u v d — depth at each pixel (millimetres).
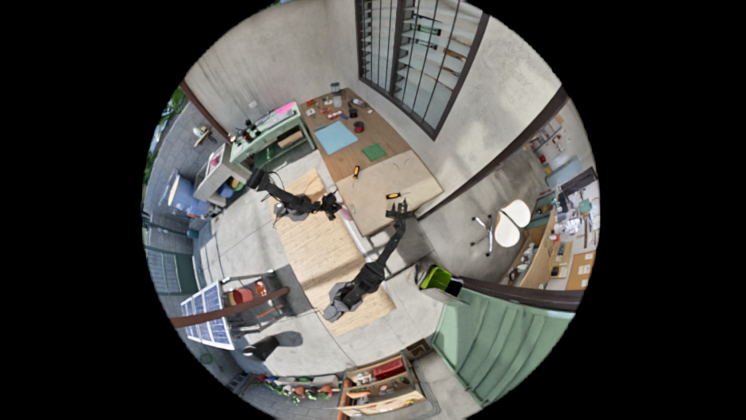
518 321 365
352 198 912
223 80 499
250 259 1550
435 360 960
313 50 915
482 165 557
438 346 1080
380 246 1646
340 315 692
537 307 271
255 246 1612
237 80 666
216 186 1329
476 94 355
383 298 736
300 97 1546
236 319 755
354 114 1115
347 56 921
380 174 963
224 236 1629
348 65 1044
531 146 2348
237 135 1284
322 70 1290
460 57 1432
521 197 1856
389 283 1517
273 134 1377
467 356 593
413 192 925
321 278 768
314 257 805
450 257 1591
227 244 1591
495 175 1975
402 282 1518
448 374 624
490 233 1501
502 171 2015
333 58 1165
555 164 1692
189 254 1296
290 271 1537
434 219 1738
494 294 750
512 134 315
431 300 1436
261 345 866
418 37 330
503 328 443
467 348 646
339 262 800
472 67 267
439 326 1273
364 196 916
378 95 1026
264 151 1849
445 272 1132
